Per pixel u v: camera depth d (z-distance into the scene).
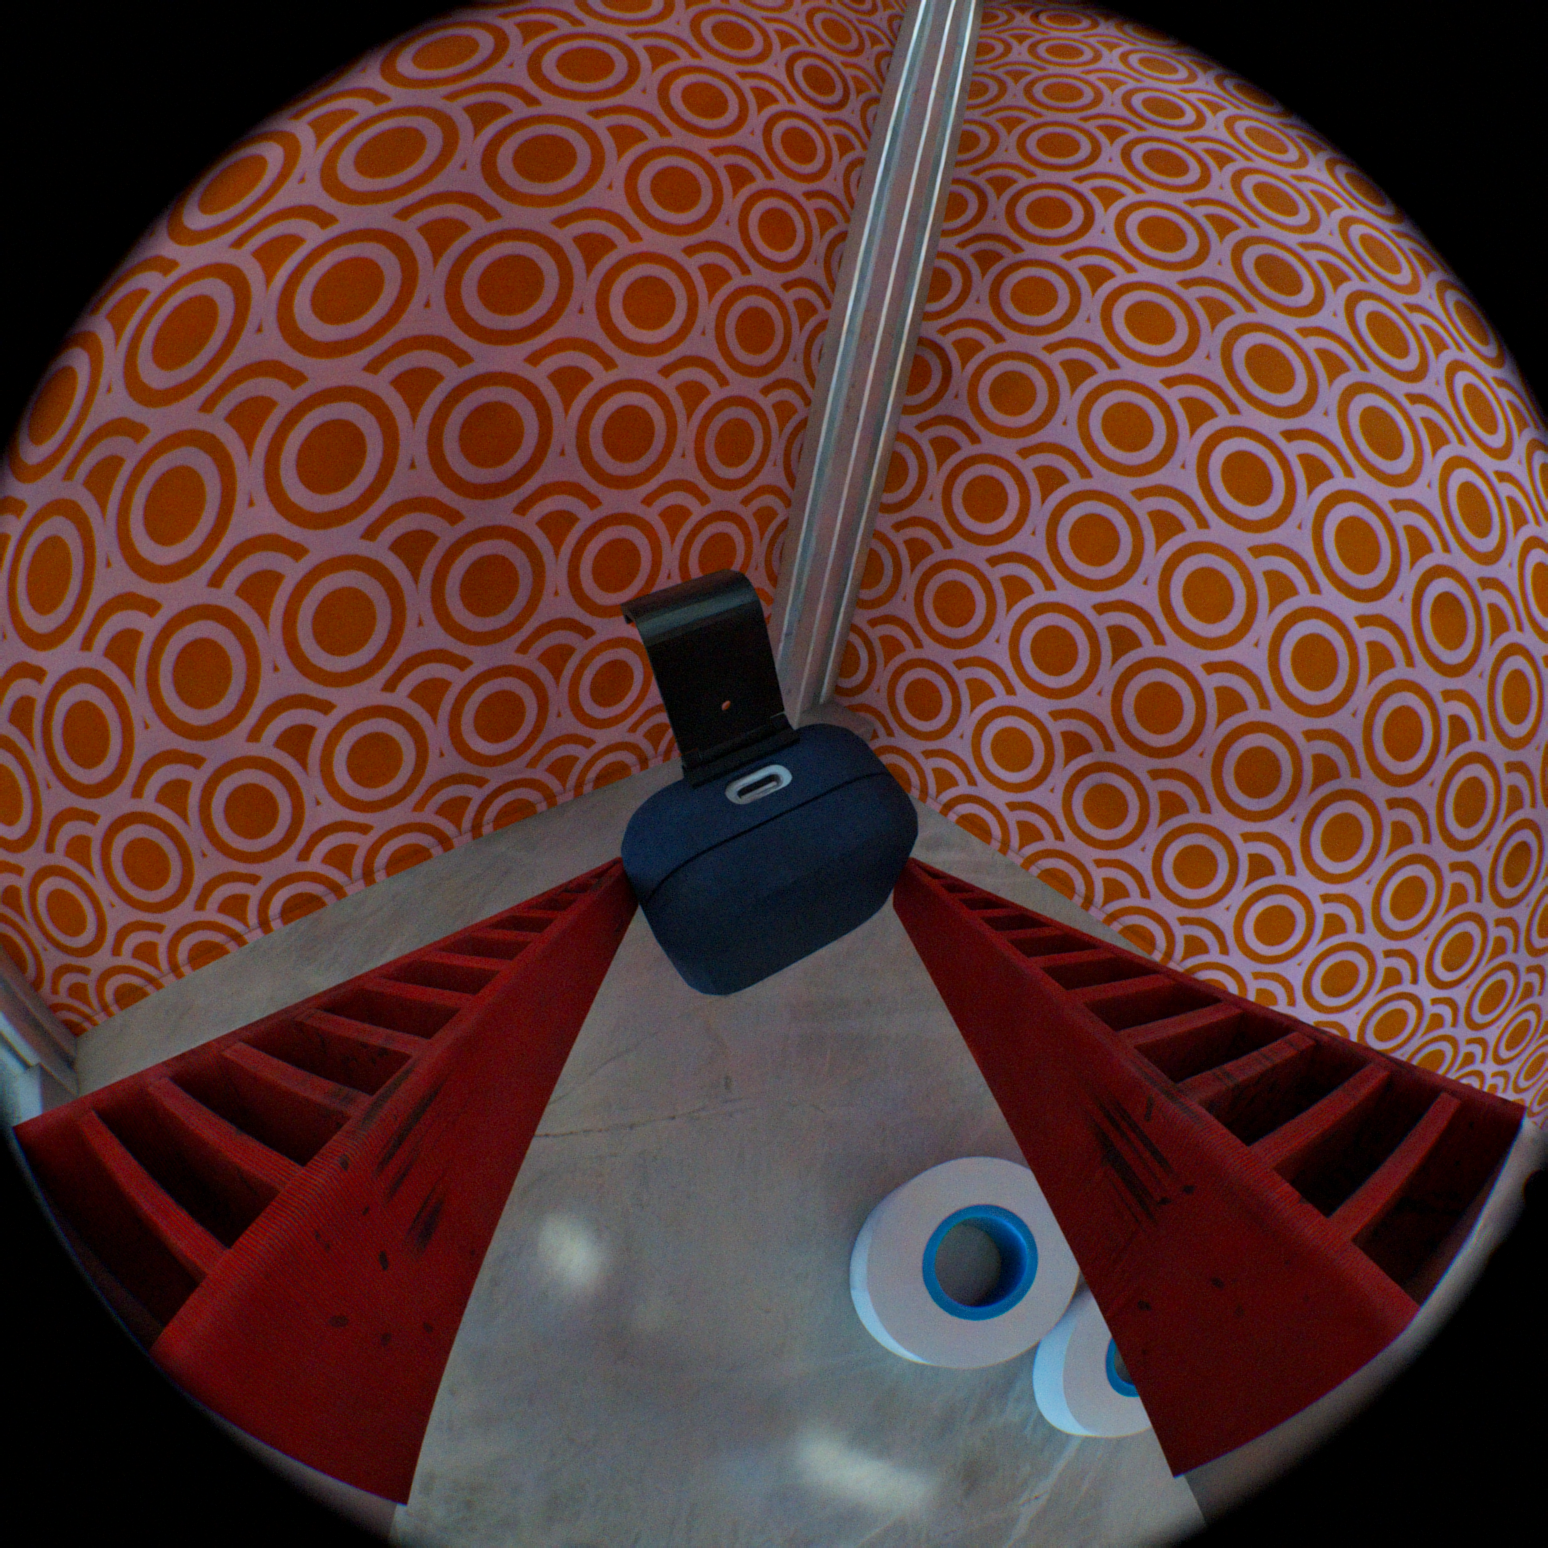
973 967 0.066
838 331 0.227
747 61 0.066
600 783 0.313
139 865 0.103
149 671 0.089
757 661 0.085
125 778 0.090
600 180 0.102
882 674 0.349
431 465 0.148
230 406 0.070
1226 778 0.215
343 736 0.175
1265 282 0.085
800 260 0.189
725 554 0.288
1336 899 0.176
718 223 0.149
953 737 0.329
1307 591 0.153
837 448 0.263
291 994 0.157
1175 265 0.115
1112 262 0.137
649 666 0.294
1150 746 0.242
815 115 0.112
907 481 0.282
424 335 0.111
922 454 0.268
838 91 0.099
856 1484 0.057
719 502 0.263
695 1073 0.187
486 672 0.219
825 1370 0.099
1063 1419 0.065
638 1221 0.136
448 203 0.074
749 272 0.179
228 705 0.125
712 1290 0.120
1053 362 0.193
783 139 0.121
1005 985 0.056
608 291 0.147
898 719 0.353
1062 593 0.248
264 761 0.148
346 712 0.172
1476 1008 0.086
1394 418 0.072
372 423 0.119
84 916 0.074
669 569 0.266
